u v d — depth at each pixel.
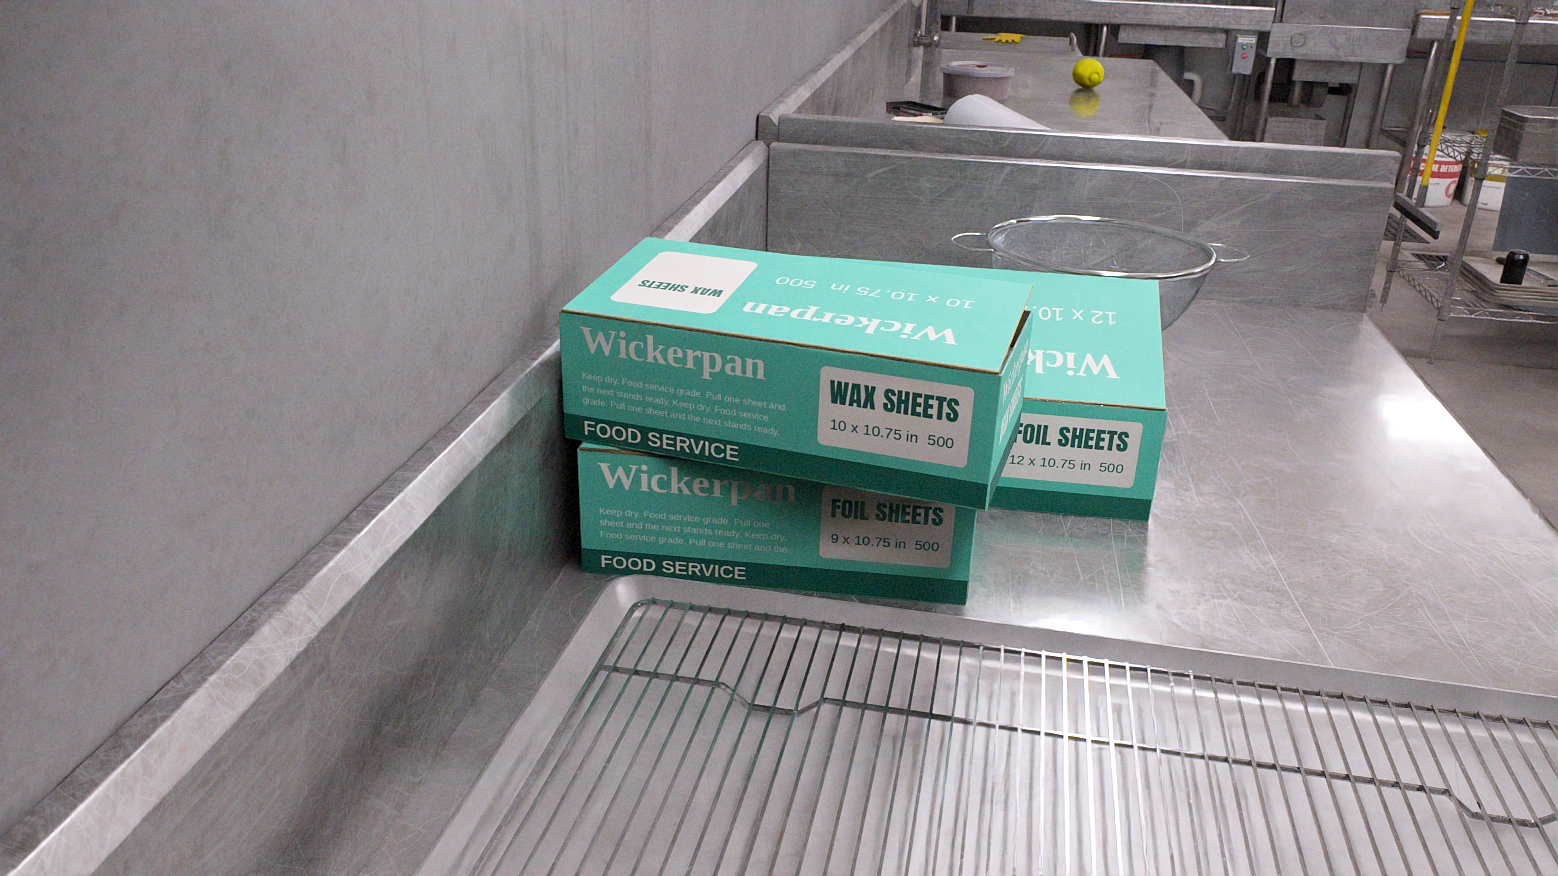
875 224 1.544
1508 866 0.591
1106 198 1.485
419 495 0.631
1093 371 0.941
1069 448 0.941
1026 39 5.074
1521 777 0.685
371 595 0.573
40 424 0.393
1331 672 0.736
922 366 0.726
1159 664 0.753
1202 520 0.964
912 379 0.730
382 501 0.612
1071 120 2.657
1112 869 0.608
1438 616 0.843
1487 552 0.931
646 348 0.780
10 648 0.390
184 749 0.447
